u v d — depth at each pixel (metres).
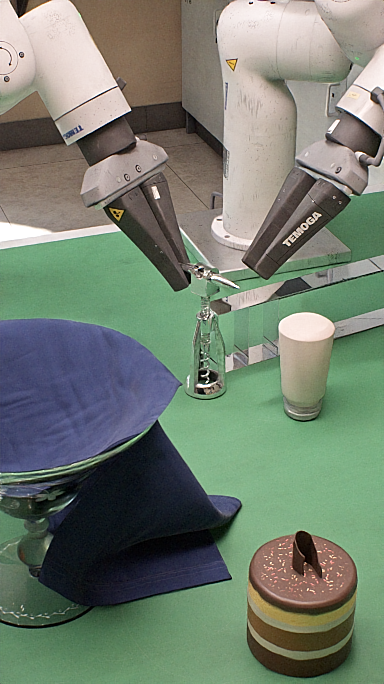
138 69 4.011
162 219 1.197
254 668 0.901
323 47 1.361
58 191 3.664
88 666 0.903
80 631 0.936
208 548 1.021
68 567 0.940
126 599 0.964
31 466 0.948
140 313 1.403
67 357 0.967
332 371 1.285
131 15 3.910
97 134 1.152
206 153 3.950
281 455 1.146
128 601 0.963
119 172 1.154
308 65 1.379
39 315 1.400
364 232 1.605
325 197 1.152
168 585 0.980
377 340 1.344
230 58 1.409
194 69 3.872
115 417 0.915
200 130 4.071
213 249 1.519
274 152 1.461
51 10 1.123
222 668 0.901
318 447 1.158
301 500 1.084
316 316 1.169
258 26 1.383
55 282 1.476
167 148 3.994
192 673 0.896
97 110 1.139
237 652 0.915
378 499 1.085
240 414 1.210
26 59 1.071
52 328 0.975
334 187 1.150
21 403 0.963
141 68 4.013
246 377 1.274
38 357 0.969
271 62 1.394
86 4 3.838
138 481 0.959
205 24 3.695
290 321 1.160
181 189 3.674
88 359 0.960
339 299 1.433
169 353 1.320
